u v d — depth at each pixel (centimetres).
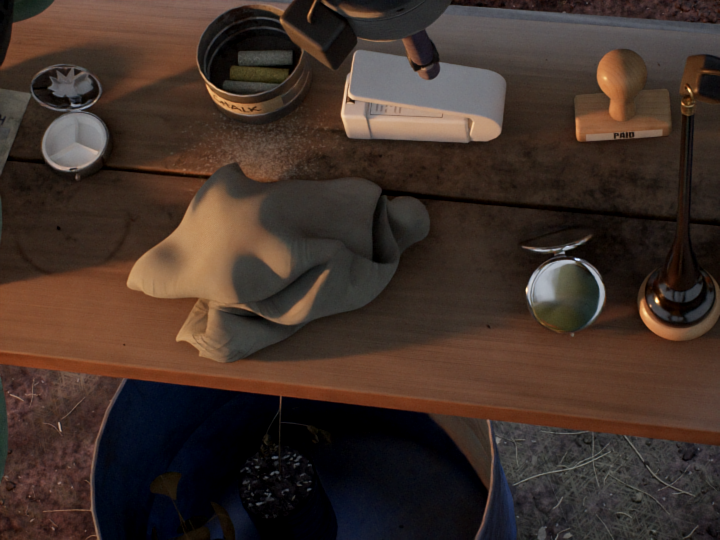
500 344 116.4
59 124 126.9
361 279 115.9
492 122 120.0
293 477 192.8
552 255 118.7
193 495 203.5
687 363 114.3
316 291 114.9
